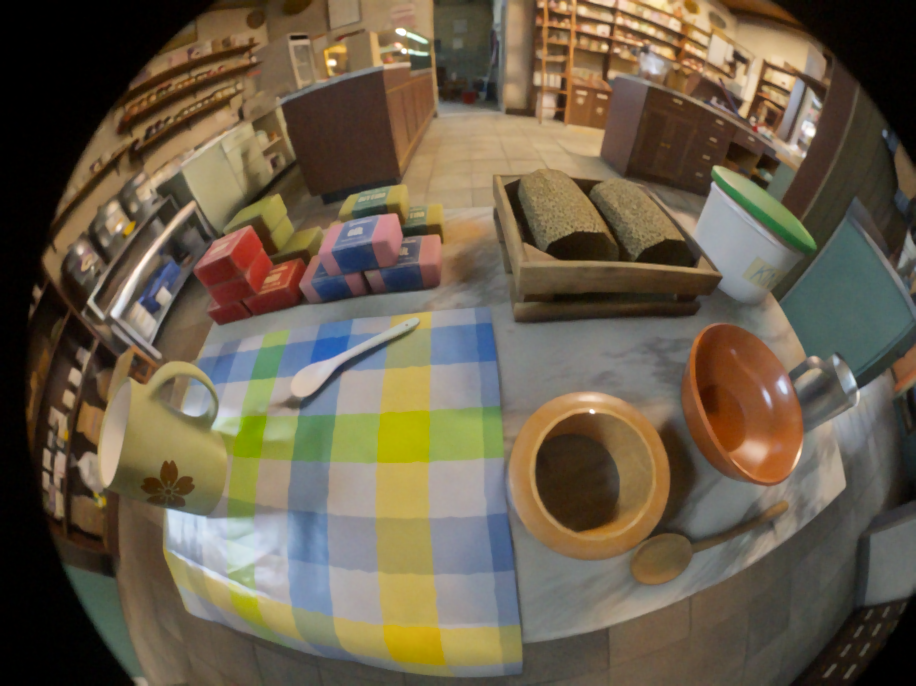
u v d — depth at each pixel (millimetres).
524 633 145
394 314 268
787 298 862
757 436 193
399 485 193
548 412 170
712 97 1209
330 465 196
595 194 276
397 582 159
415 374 236
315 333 256
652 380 237
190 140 859
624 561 167
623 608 150
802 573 515
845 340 545
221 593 127
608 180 268
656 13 954
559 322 265
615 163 1869
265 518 171
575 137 2377
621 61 1958
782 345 266
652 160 1620
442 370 238
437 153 1970
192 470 140
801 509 165
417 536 176
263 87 1339
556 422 167
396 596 153
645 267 208
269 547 159
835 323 591
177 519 148
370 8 1046
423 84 1807
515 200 287
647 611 147
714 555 161
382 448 205
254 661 397
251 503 174
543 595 158
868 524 475
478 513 185
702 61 1492
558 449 208
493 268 299
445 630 143
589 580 162
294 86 1552
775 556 590
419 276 267
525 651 546
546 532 137
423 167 1801
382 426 214
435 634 141
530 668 517
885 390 931
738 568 152
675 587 153
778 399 186
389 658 135
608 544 133
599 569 166
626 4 965
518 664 141
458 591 159
